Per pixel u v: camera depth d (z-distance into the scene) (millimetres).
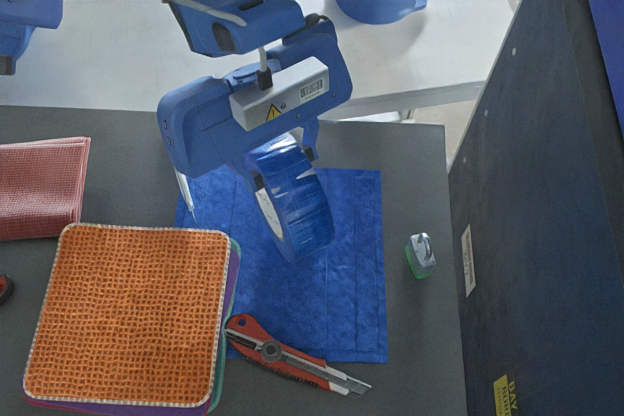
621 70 458
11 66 529
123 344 630
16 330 645
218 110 530
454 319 655
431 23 1003
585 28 517
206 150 533
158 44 975
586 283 503
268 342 614
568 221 545
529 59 666
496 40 986
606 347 464
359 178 735
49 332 636
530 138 652
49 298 653
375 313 653
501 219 739
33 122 773
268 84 488
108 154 751
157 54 965
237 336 633
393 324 651
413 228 707
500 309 730
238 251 683
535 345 612
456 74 952
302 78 498
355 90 936
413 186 734
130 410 602
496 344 740
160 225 705
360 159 752
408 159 753
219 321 637
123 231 692
